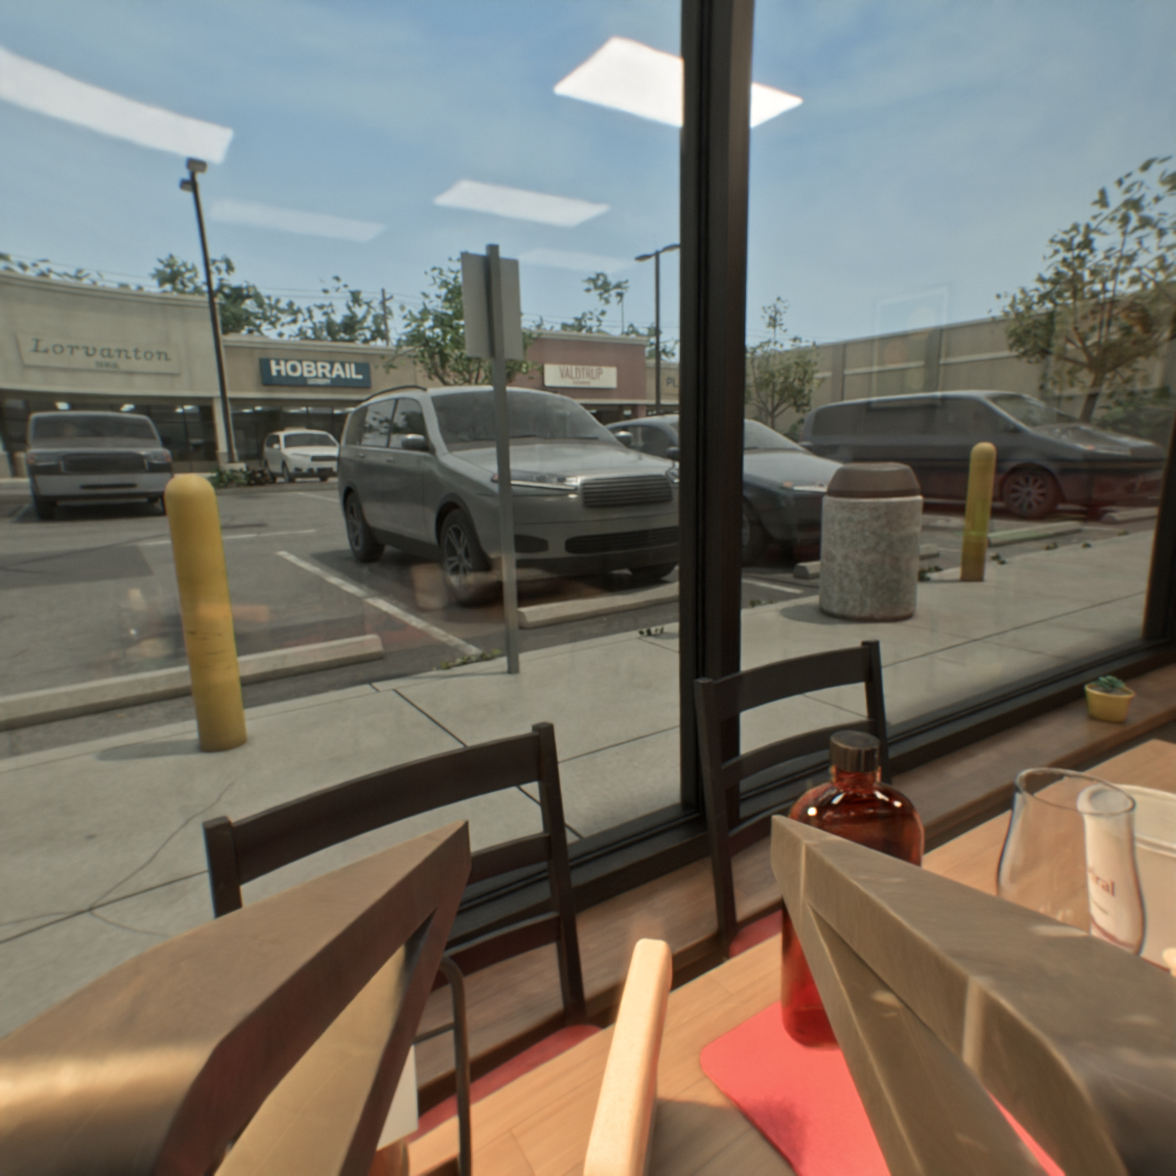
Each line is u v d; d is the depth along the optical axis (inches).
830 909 4.33
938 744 65.48
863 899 3.86
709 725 41.74
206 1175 11.40
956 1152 3.60
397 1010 4.19
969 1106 3.75
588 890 45.52
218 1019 2.72
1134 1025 2.66
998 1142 3.65
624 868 46.92
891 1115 3.73
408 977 4.36
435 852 4.70
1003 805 72.03
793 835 4.91
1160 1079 2.47
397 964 4.43
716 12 43.10
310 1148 3.65
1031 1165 3.60
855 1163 17.54
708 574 49.19
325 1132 3.70
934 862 29.22
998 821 32.20
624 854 48.18
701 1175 17.36
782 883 5.21
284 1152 3.66
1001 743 68.25
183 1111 2.46
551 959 41.14
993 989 2.83
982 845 30.37
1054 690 77.07
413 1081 12.67
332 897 3.86
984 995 2.84
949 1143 3.62
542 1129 18.44
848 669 48.57
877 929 3.71
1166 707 76.72
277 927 3.48
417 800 32.89
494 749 34.55
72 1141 2.44
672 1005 22.17
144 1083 2.50
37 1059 2.62
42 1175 2.42
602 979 39.55
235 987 2.94
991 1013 2.81
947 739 66.19
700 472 48.27
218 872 27.30
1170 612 93.73
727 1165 17.57
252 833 28.22
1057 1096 2.53
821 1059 20.08
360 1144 3.76
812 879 4.60
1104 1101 2.41
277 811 28.86
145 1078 2.51
